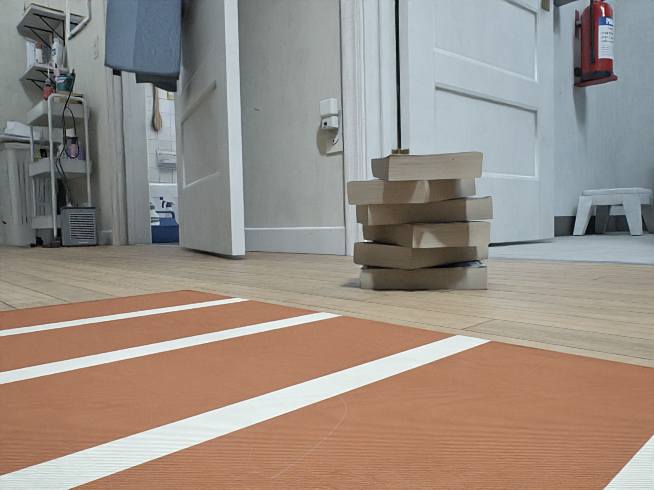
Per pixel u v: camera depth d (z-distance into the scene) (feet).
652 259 3.373
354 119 4.420
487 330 1.319
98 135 9.204
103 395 0.834
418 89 4.623
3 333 1.360
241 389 0.848
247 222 5.779
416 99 4.608
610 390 0.801
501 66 5.545
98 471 0.573
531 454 0.590
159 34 5.242
